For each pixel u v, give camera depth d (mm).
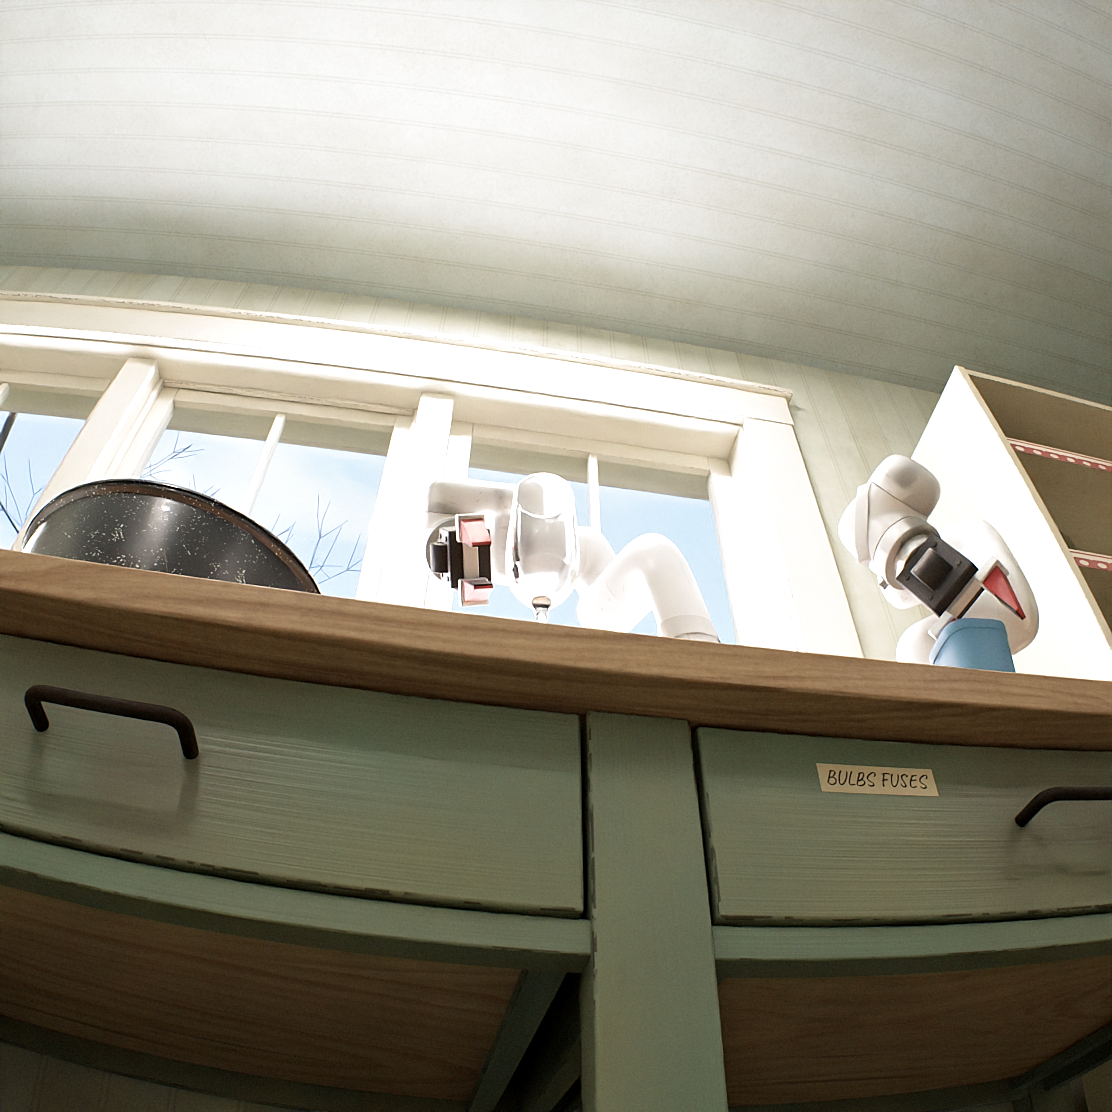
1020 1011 674
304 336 1854
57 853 438
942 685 596
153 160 1804
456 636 554
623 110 1772
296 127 1778
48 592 514
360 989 573
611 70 1712
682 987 452
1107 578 1268
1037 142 1765
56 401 1862
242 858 460
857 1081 793
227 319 1857
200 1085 762
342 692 554
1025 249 1953
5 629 535
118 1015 672
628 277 2041
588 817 525
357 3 1600
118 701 469
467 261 2011
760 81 1720
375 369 1842
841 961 484
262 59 1668
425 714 554
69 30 1568
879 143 1801
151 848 451
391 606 561
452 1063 699
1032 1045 774
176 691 528
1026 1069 857
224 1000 610
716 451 1982
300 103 1742
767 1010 607
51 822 446
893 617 1580
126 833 454
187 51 1639
